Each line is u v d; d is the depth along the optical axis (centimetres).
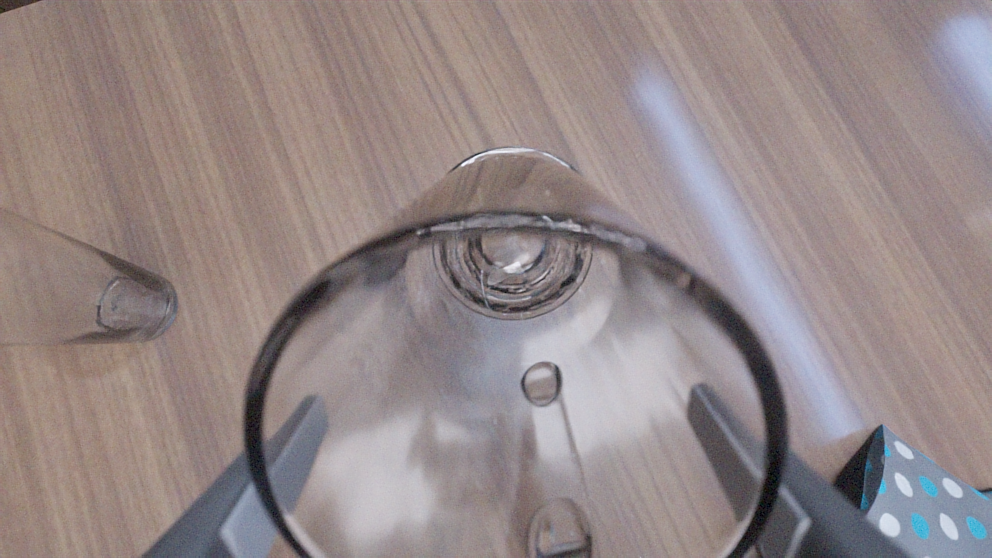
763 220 29.9
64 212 28.9
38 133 29.9
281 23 31.8
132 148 29.8
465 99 31.0
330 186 29.6
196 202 29.2
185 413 26.8
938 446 27.4
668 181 30.2
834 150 30.9
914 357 28.4
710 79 31.7
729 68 31.9
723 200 30.1
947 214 30.2
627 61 31.8
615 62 31.8
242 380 27.2
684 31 32.4
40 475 26.0
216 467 26.3
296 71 31.1
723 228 29.7
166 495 26.0
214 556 6.6
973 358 28.5
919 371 28.2
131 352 27.4
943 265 29.6
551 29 32.1
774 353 28.3
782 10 32.9
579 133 30.7
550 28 32.2
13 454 26.2
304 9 32.0
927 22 32.9
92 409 26.7
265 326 27.9
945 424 27.7
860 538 6.1
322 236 29.0
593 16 32.4
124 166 29.6
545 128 30.7
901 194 30.4
